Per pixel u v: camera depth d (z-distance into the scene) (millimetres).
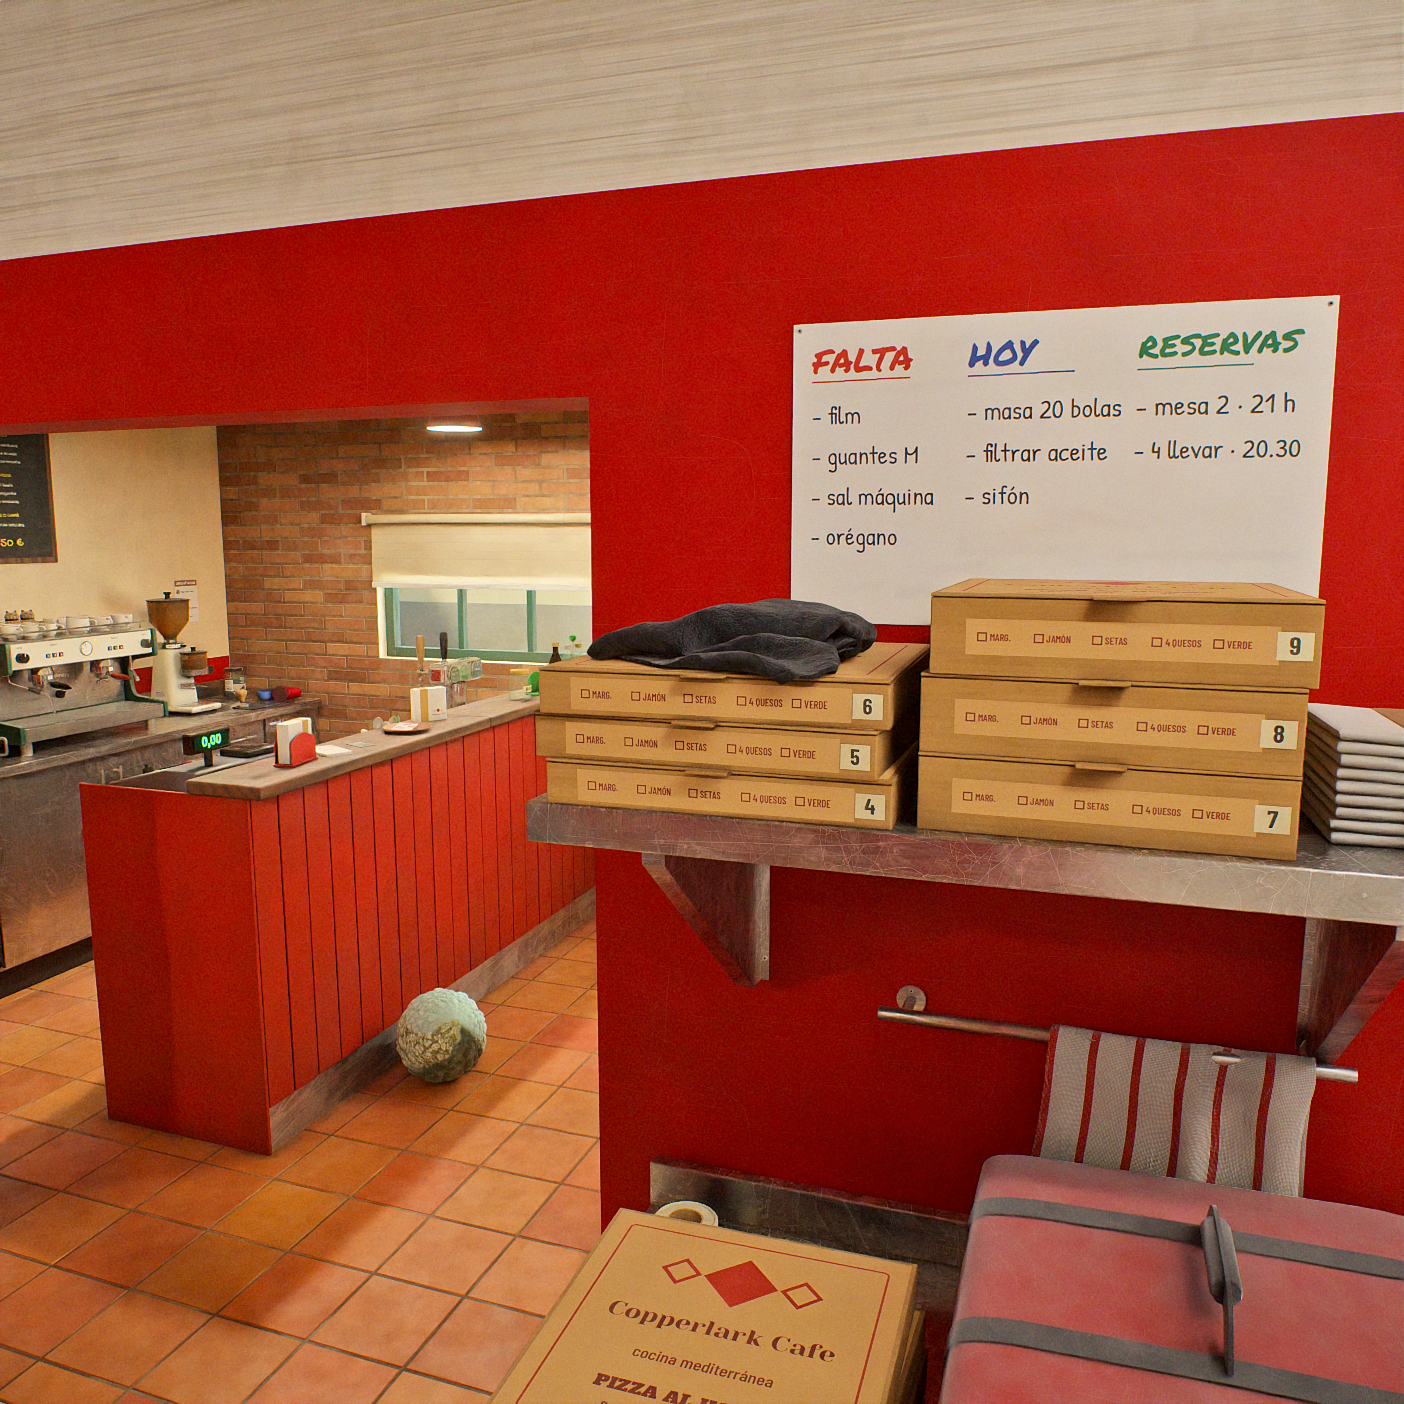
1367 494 1146
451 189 1434
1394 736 924
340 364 1522
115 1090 3407
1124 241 1188
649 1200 1542
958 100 1222
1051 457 1237
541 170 1390
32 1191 3052
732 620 1081
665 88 1326
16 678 4531
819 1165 1450
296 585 5882
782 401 1331
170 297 1599
